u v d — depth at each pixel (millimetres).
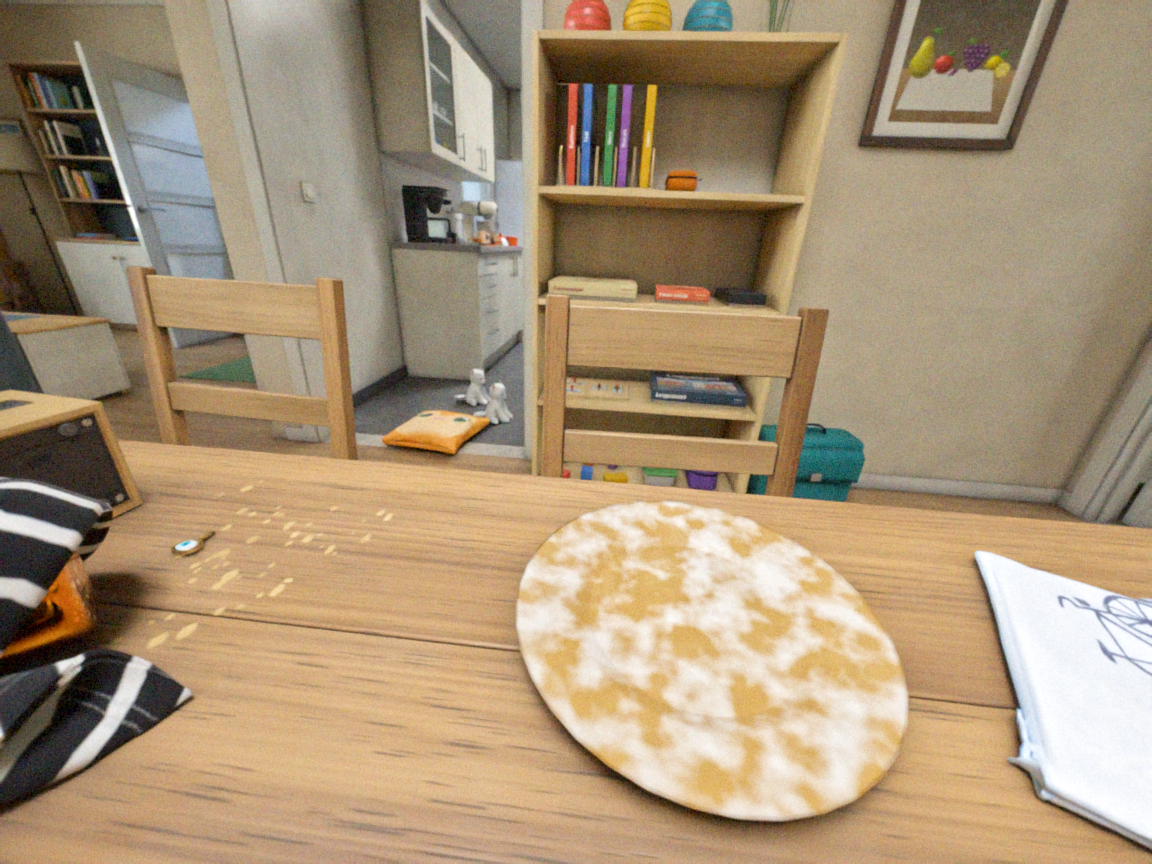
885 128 1401
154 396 768
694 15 1155
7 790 150
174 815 153
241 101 1549
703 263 1599
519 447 2122
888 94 1367
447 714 190
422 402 2643
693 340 595
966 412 1739
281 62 1827
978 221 1485
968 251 1522
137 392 2591
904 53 1325
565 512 337
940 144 1394
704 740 172
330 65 2120
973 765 180
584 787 167
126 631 222
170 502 327
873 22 1314
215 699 192
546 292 1534
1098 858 153
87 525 198
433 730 184
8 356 2017
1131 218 1440
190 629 224
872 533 329
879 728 177
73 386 2301
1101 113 1344
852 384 1739
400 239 2896
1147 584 289
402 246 2778
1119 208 1433
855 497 1819
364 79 2394
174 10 1473
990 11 1270
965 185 1449
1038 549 319
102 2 3410
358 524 312
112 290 3904
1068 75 1317
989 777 176
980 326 1611
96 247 3763
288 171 1909
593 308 591
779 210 1396
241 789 161
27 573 176
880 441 1820
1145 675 215
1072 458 1769
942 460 1826
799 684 201
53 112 3525
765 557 277
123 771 165
